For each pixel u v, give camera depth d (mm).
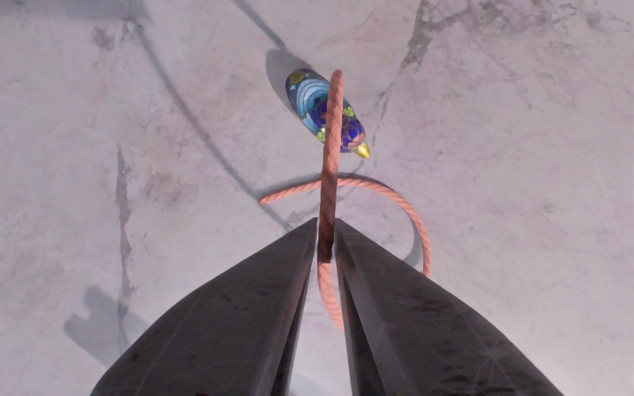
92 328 229
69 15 229
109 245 229
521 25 213
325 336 221
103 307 229
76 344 230
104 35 228
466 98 215
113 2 228
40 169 231
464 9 215
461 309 58
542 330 213
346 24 219
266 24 222
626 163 210
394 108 218
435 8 216
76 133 229
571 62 212
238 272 67
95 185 229
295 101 202
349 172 220
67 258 230
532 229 213
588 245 212
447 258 216
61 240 230
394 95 218
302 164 221
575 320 212
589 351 212
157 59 226
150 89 226
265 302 57
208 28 224
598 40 211
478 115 215
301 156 221
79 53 229
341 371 220
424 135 217
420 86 217
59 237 230
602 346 211
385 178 218
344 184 216
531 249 213
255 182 223
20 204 232
